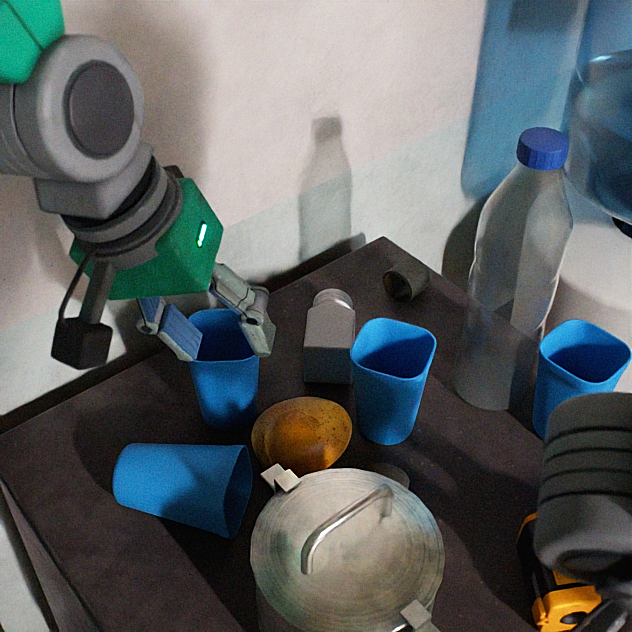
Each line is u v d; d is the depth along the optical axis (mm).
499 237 1222
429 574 537
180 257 479
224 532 651
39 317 756
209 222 511
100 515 688
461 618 622
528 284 1022
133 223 461
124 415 766
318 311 800
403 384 667
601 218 992
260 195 853
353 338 770
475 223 1156
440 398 780
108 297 525
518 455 732
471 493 703
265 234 890
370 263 924
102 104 410
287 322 855
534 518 638
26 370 780
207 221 508
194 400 779
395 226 1037
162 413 767
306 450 671
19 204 679
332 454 686
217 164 793
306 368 775
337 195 932
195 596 635
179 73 709
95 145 412
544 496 384
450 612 626
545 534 370
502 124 1066
